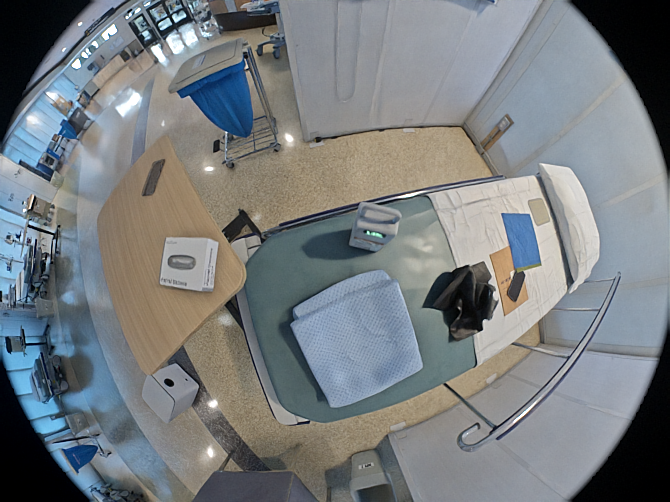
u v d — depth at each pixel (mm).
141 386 1068
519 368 1009
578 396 340
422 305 527
